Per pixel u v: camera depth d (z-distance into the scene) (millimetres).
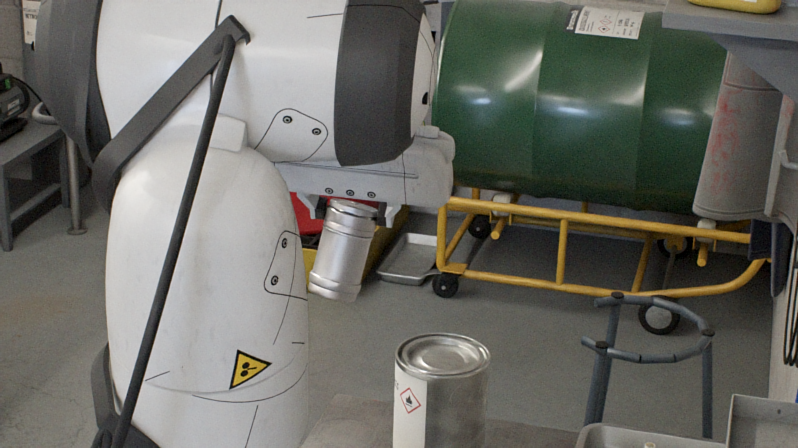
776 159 2932
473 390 1539
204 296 677
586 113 3748
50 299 4023
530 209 3929
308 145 718
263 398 725
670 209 3901
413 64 702
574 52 3776
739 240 3792
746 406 1445
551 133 3790
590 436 1623
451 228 4615
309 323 3931
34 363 3658
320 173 1312
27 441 3294
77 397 3499
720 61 3692
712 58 3700
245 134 704
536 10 3905
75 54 700
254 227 675
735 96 2964
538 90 3768
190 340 689
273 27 692
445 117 3856
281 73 692
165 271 633
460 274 4058
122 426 642
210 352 693
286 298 706
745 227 4432
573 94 3752
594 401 2703
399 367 1551
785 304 3336
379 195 1320
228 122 699
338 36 693
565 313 4038
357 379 3635
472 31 3861
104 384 744
